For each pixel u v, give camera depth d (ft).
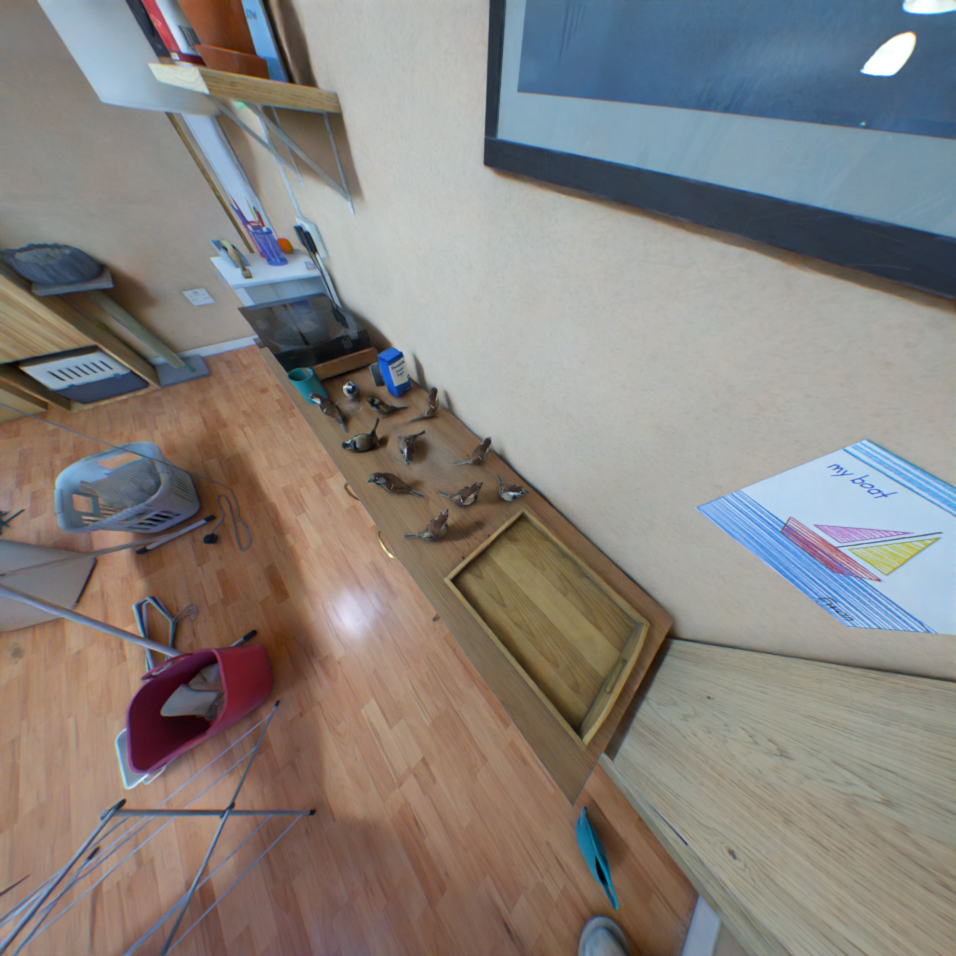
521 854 2.523
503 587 1.712
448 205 1.270
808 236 0.544
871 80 0.422
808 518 0.868
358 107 1.341
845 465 0.728
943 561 0.684
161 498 3.487
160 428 5.056
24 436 4.640
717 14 0.488
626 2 0.555
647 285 0.849
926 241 0.455
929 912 0.556
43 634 3.097
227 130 3.066
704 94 0.548
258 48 1.479
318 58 1.353
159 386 5.645
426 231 1.492
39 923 1.872
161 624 3.280
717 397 0.878
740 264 0.669
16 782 2.447
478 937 2.233
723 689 1.304
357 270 2.529
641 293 0.874
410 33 0.948
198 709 2.516
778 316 0.670
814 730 0.929
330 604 3.618
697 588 1.464
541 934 2.272
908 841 0.636
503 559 1.821
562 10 0.628
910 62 0.394
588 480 1.671
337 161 1.736
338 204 2.076
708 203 0.623
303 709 2.970
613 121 0.673
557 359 1.308
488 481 2.232
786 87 0.478
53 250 4.163
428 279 1.742
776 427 0.802
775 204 0.552
